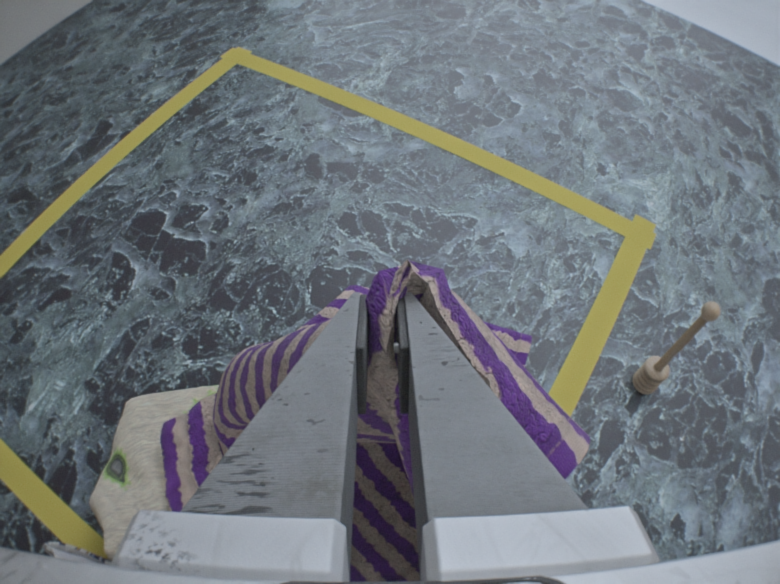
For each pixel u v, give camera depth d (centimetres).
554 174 52.9
